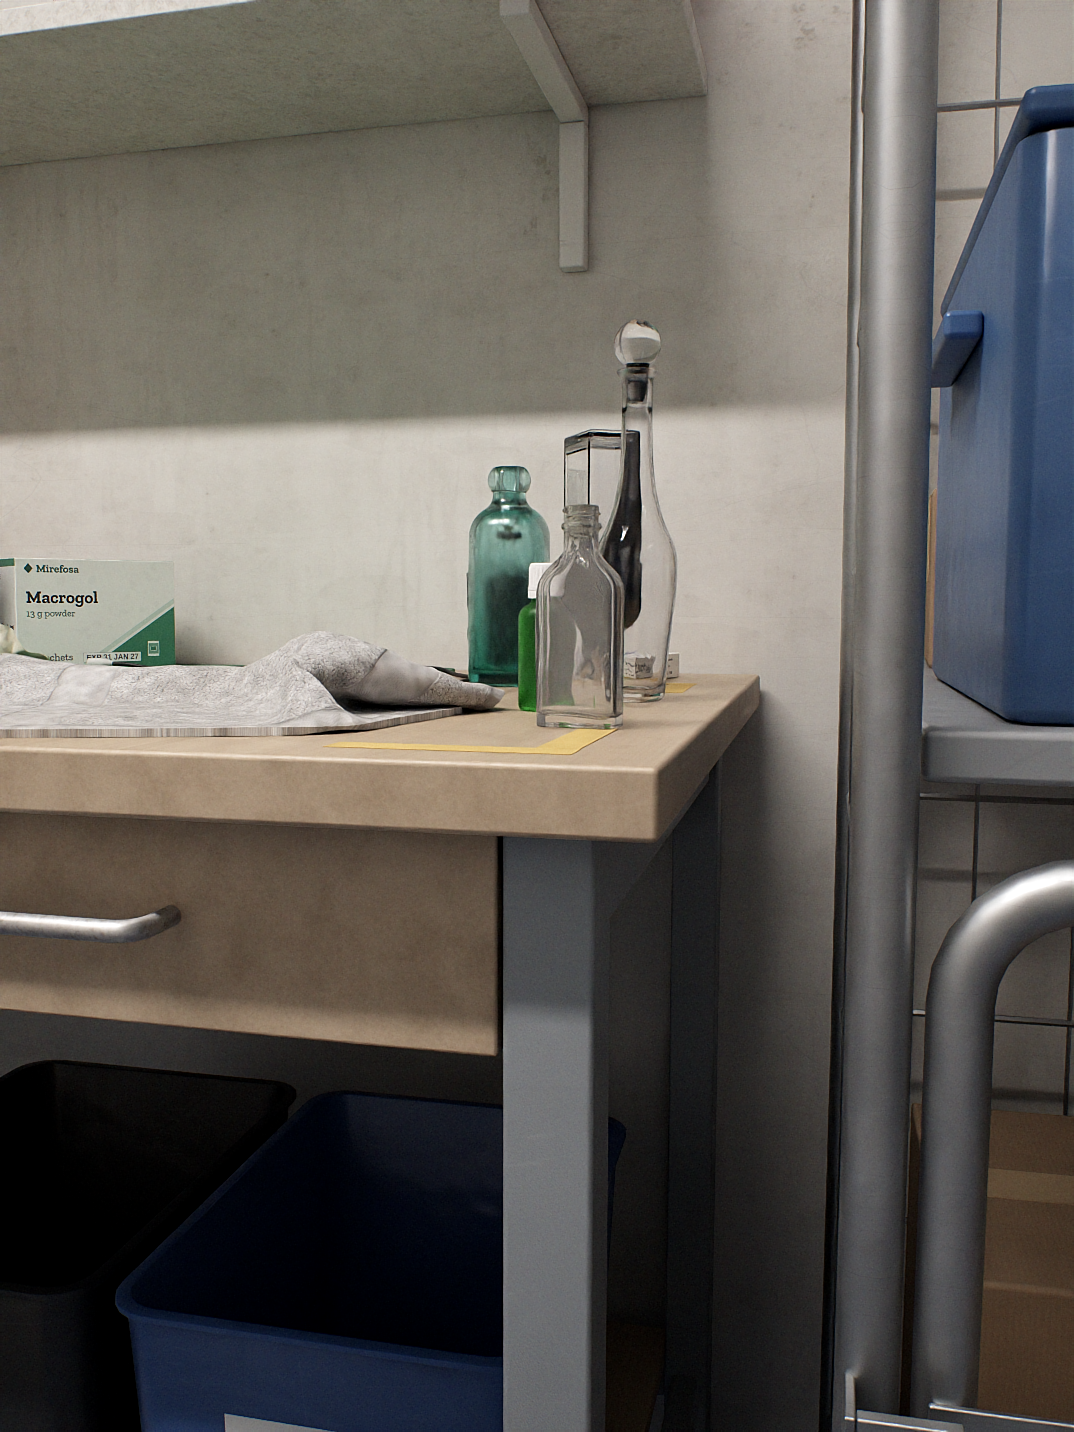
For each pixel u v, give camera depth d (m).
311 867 0.547
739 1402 1.202
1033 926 0.392
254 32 0.981
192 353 1.248
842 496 1.108
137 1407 0.802
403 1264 1.016
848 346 1.038
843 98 1.079
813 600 1.122
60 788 0.535
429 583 1.208
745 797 1.151
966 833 1.106
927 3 0.379
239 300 1.231
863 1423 0.396
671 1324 1.128
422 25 0.970
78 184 1.262
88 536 1.293
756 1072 1.171
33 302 1.286
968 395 0.552
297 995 0.554
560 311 1.155
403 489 1.206
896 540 0.392
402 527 1.210
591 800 0.479
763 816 1.149
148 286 1.253
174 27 0.972
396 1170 1.015
